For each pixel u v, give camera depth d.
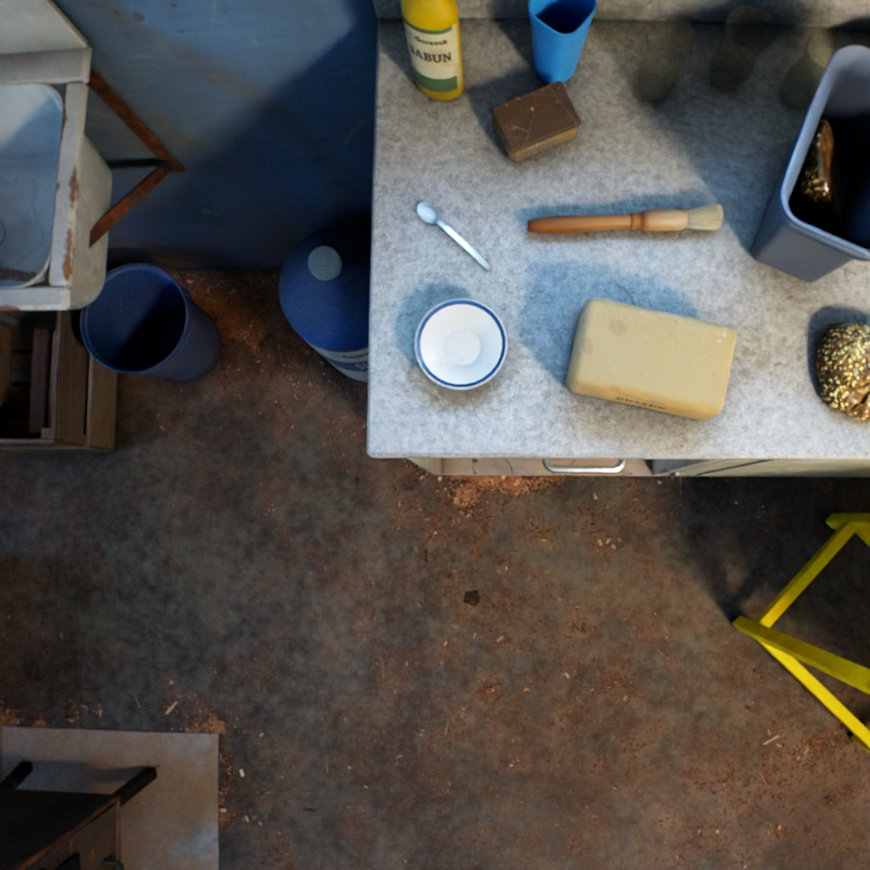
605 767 1.549
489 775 1.549
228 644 1.567
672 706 1.556
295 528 1.582
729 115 0.748
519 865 1.536
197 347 1.463
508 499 1.584
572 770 1.549
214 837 1.539
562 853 1.538
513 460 1.469
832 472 1.266
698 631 1.565
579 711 1.556
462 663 1.563
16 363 1.595
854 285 0.736
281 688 1.561
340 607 1.571
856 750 1.548
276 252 1.513
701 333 0.668
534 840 1.540
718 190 0.743
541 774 1.548
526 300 0.736
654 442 0.727
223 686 1.562
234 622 1.570
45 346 1.551
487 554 1.577
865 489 1.583
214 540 1.581
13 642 1.569
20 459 1.594
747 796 1.543
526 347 0.734
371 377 0.732
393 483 1.587
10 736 1.553
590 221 0.721
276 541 1.580
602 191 0.743
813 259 0.675
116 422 1.598
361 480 1.588
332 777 1.549
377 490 1.586
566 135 0.728
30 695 1.562
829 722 1.552
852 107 0.665
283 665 1.564
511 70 0.752
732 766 1.547
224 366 1.604
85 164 0.855
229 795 1.547
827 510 1.580
